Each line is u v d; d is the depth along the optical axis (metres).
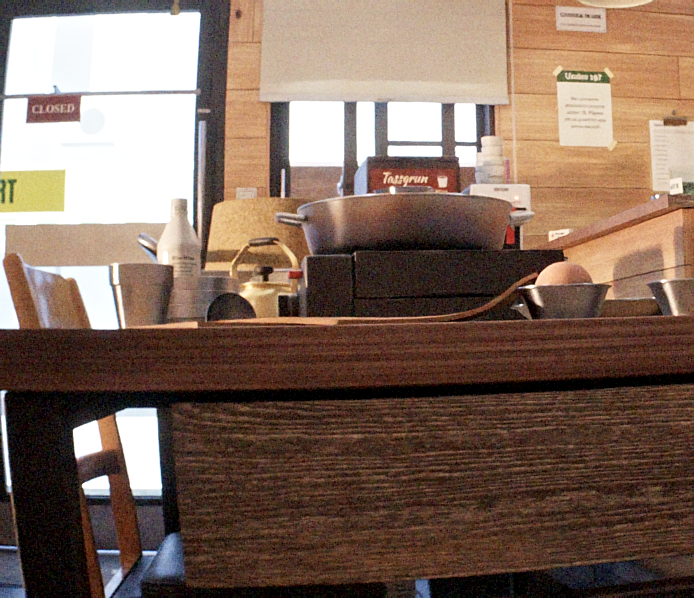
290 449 0.626
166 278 0.996
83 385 0.583
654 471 0.699
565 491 0.679
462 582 1.985
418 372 0.651
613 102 4.050
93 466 1.439
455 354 0.660
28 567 0.567
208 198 3.566
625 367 0.694
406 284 1.088
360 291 1.072
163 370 0.601
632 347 0.697
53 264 3.374
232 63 3.606
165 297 0.999
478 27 3.894
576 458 0.683
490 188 3.404
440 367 0.656
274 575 0.613
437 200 1.196
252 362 0.619
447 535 0.651
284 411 0.628
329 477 0.632
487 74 3.883
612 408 0.695
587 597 0.692
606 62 4.059
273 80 3.629
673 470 0.703
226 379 0.613
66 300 1.536
